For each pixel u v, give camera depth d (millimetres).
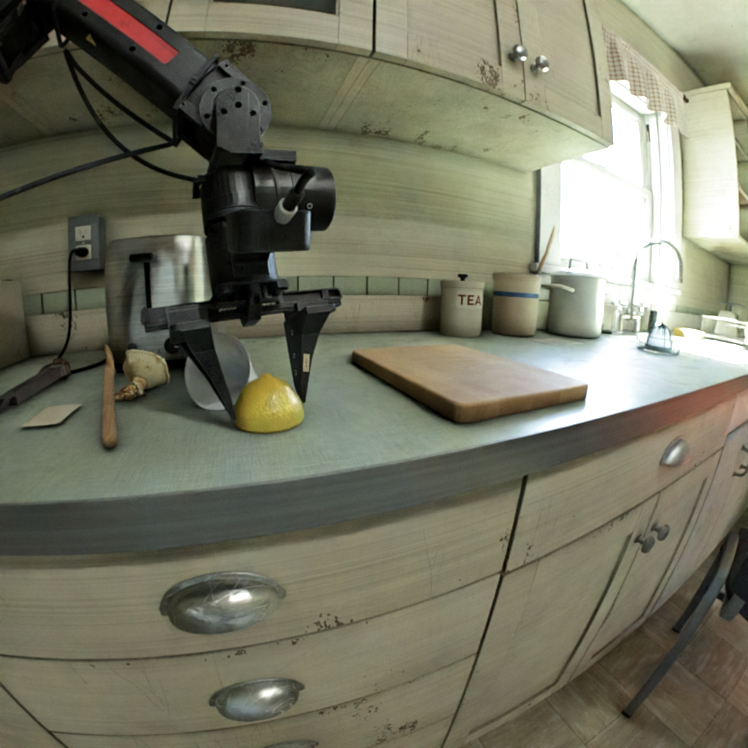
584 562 450
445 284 791
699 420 491
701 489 630
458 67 459
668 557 673
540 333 944
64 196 536
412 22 418
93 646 203
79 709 209
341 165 736
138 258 377
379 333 833
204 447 232
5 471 168
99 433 242
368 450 238
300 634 273
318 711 319
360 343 683
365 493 218
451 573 319
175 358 445
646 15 894
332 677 306
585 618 539
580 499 374
